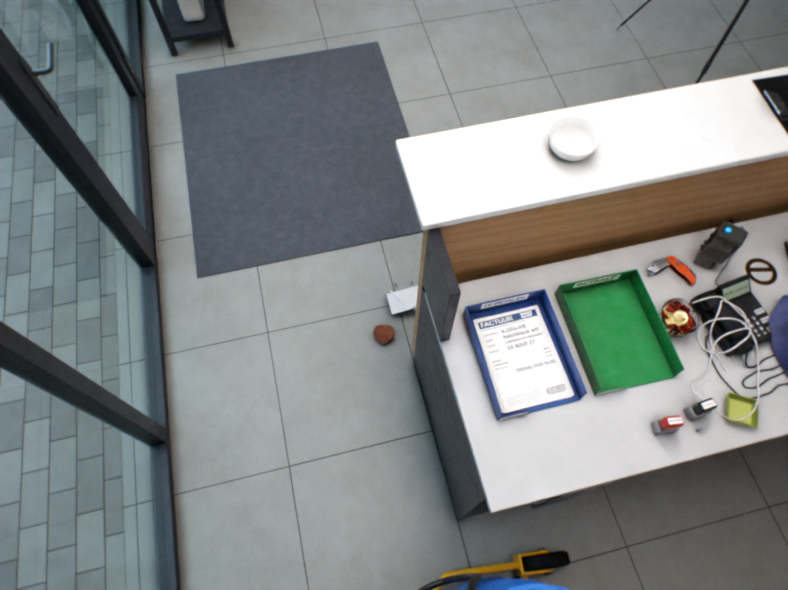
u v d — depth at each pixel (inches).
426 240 62.39
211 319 100.87
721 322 66.70
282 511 86.82
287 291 103.45
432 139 63.61
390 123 121.15
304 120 121.32
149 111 122.32
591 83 127.05
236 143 118.38
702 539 85.58
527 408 64.00
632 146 63.39
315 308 101.98
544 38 133.33
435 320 67.63
